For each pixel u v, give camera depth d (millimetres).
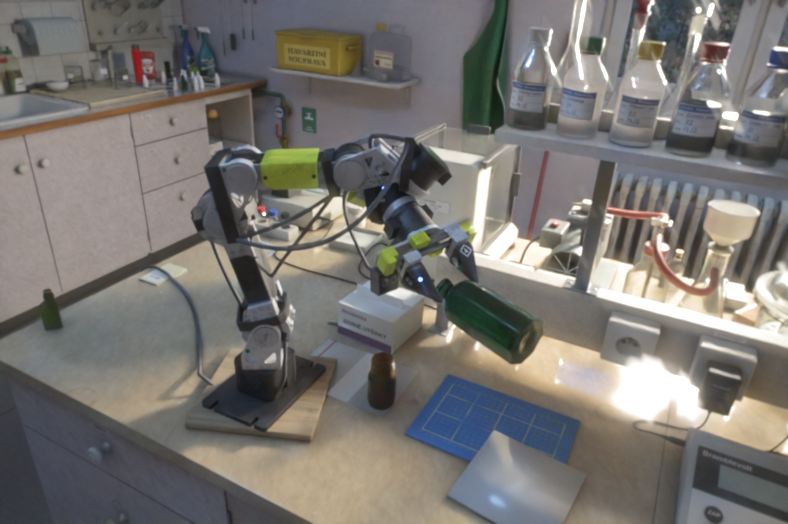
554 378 1062
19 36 2754
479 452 875
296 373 1007
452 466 861
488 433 922
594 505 809
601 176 924
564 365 1099
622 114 810
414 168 806
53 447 1123
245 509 869
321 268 1409
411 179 809
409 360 1091
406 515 780
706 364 909
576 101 825
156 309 1211
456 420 945
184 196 3066
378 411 961
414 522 770
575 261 1288
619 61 2551
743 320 1237
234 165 768
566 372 1080
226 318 1192
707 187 2417
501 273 1069
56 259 2535
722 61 742
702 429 958
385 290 913
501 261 1139
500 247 1453
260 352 905
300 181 791
